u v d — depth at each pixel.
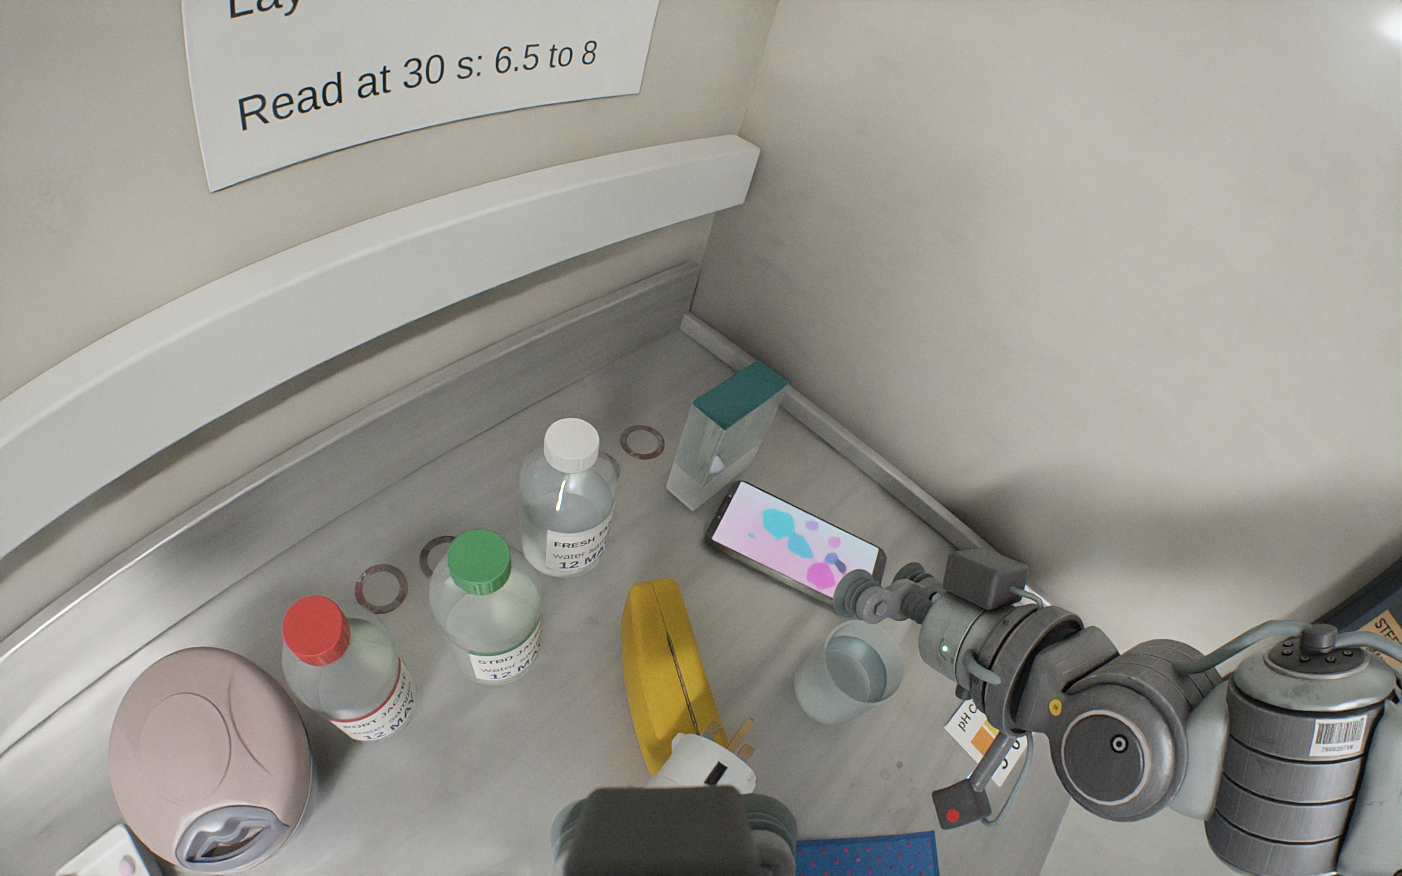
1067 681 0.214
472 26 0.244
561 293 0.468
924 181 0.411
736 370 0.607
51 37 0.089
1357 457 0.255
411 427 0.405
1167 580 0.413
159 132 0.158
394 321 0.309
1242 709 0.137
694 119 0.438
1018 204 0.371
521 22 0.263
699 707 0.317
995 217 0.388
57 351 0.166
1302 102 0.193
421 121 0.265
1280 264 0.255
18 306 0.137
